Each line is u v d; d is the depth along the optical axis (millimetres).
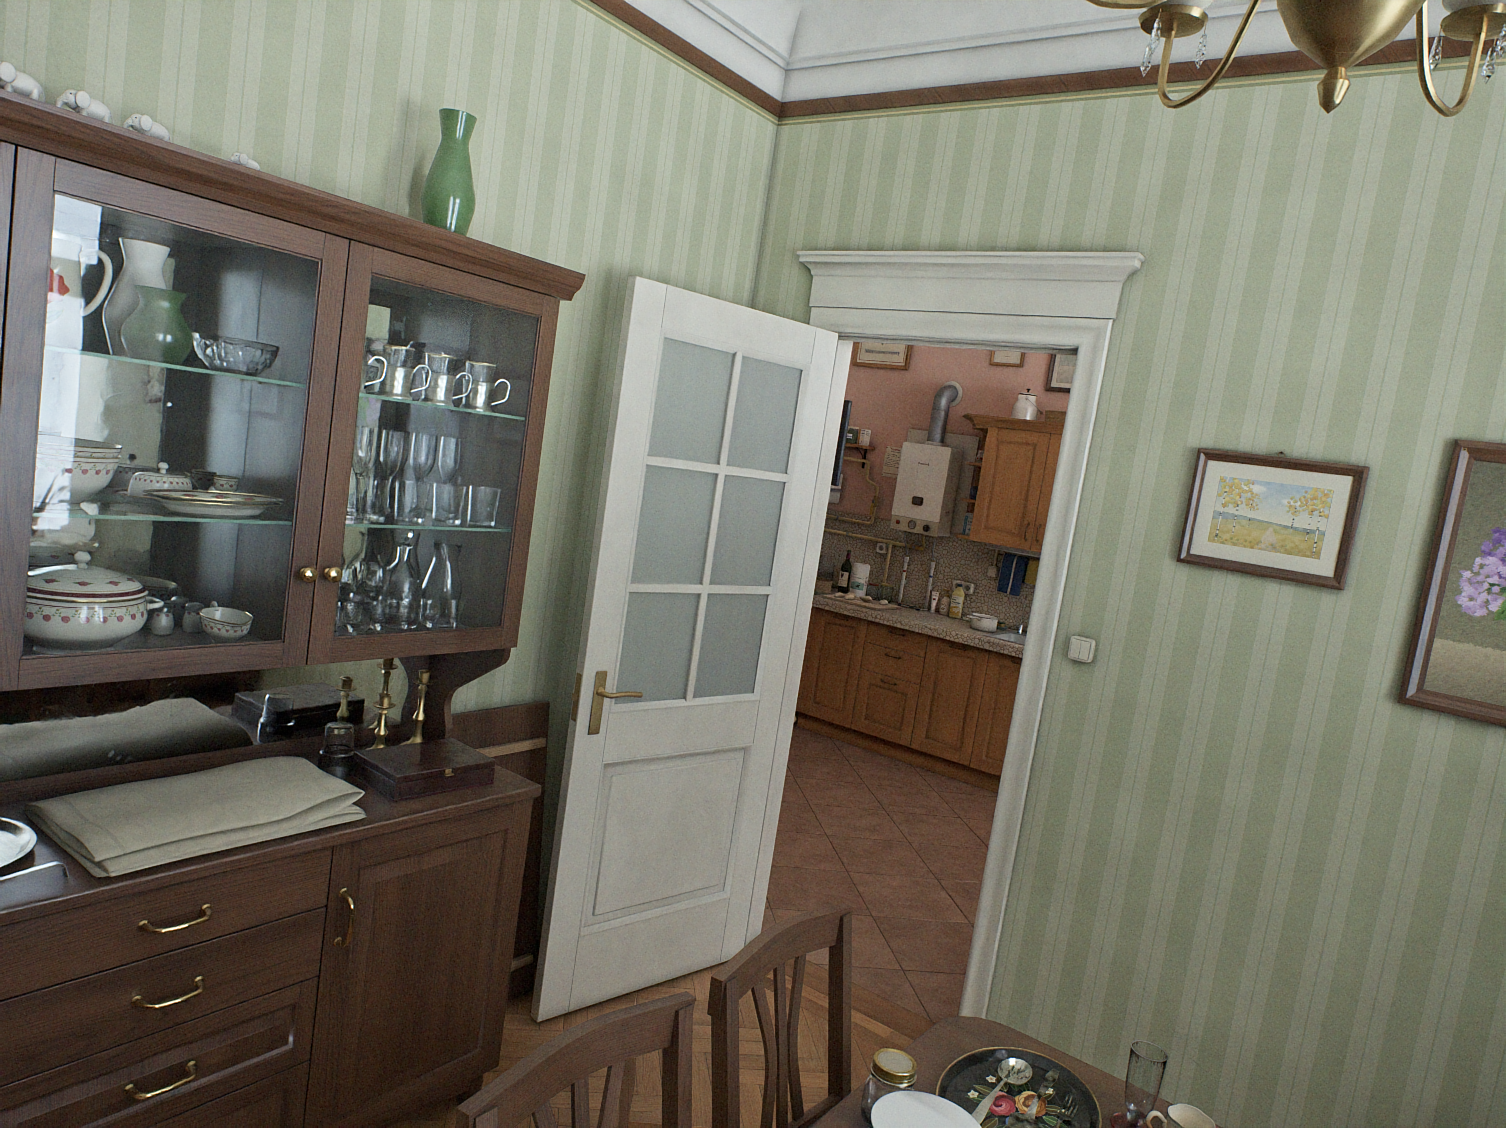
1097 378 2899
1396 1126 2487
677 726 3206
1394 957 2489
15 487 1664
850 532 7233
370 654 2256
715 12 3197
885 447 7095
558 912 3013
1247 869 2683
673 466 3014
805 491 3411
